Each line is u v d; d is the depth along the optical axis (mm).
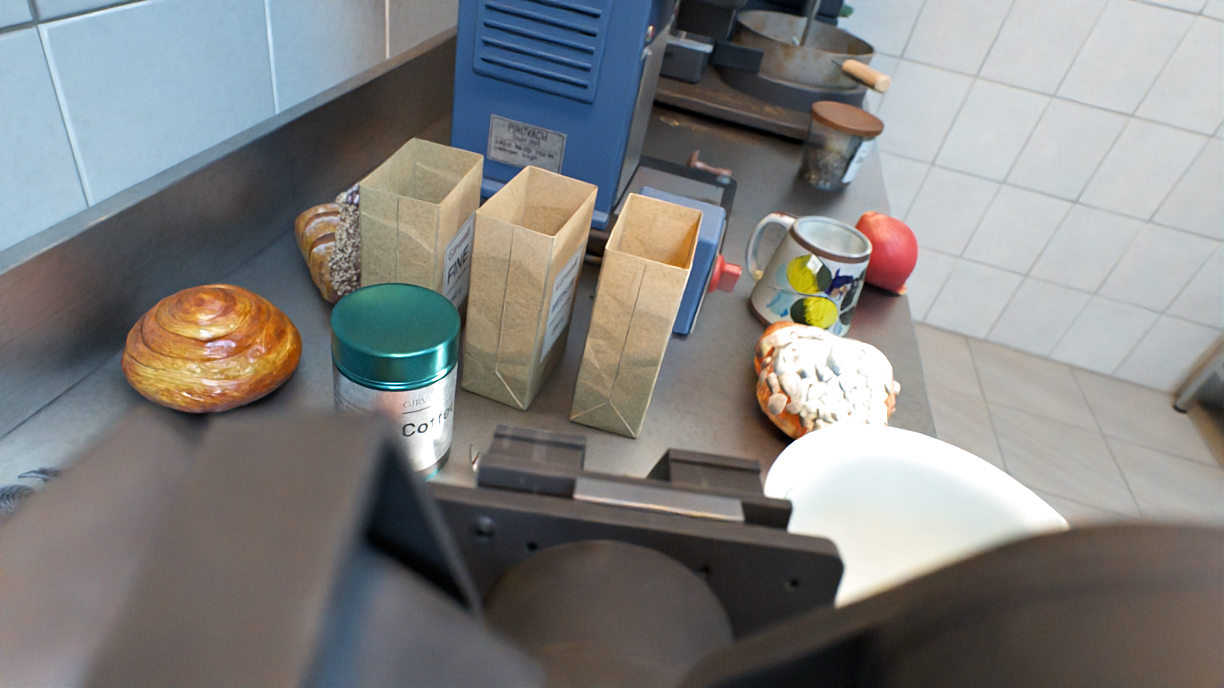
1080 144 1929
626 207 501
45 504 64
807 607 165
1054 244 2095
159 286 518
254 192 594
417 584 83
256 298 487
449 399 435
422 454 441
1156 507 1813
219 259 575
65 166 437
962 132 1983
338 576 62
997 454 1867
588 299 658
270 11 576
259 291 581
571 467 179
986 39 1844
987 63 1874
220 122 559
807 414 521
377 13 737
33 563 61
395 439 78
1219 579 57
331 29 666
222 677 55
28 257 410
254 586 60
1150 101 1834
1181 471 1952
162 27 477
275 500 67
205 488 68
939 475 388
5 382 418
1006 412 2023
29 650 58
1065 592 61
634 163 785
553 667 129
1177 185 1929
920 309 2315
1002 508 373
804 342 538
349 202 598
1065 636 58
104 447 70
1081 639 58
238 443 72
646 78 672
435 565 103
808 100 1122
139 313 507
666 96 1097
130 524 68
